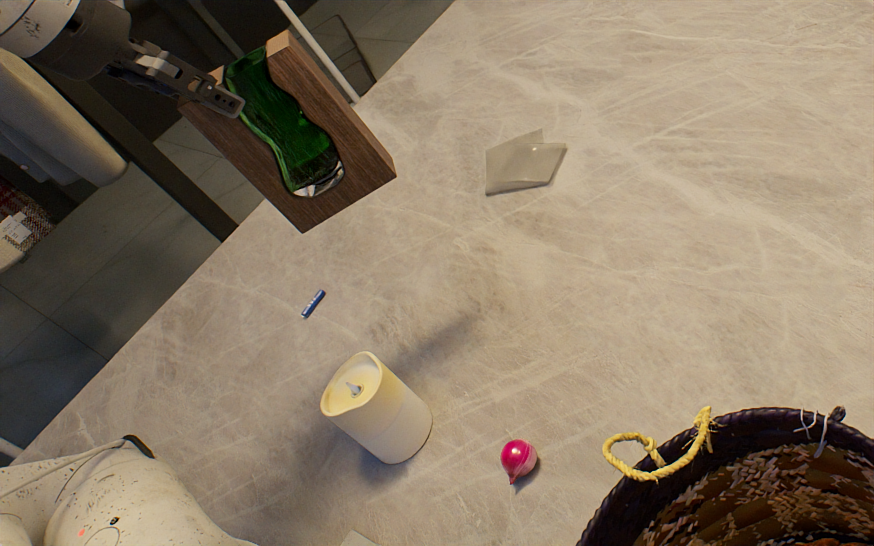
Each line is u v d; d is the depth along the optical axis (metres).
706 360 0.860
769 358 0.836
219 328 1.182
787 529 0.682
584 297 0.986
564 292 1.003
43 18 0.616
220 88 0.738
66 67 0.647
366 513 0.860
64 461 0.582
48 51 0.630
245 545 0.611
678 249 0.993
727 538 0.670
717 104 1.182
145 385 1.142
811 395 0.789
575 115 1.283
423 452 0.894
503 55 1.510
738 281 0.924
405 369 0.997
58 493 0.588
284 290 1.198
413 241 1.181
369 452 0.920
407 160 1.350
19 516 0.556
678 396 0.838
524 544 0.774
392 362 1.013
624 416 0.842
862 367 0.793
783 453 0.618
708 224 1.007
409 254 1.162
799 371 0.813
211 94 0.724
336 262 1.206
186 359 1.154
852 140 1.033
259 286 1.226
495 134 1.320
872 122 1.045
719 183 1.056
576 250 1.052
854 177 0.984
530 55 1.476
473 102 1.419
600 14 1.503
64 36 0.630
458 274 1.094
